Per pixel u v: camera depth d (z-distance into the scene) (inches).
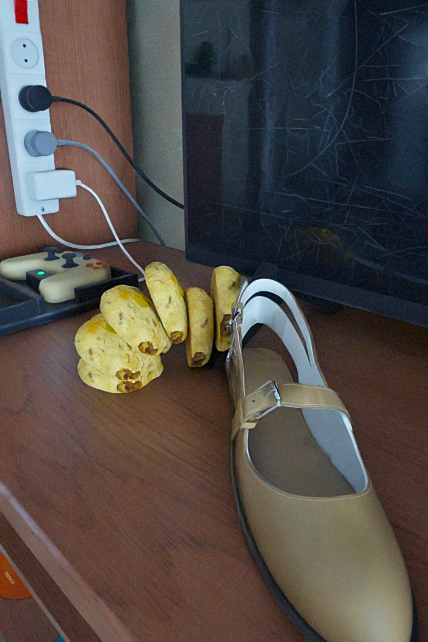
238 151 17.10
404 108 12.59
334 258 15.48
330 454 11.11
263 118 15.93
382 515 8.23
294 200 15.97
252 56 15.55
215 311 15.36
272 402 9.79
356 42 12.99
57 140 26.40
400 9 11.92
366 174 13.90
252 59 15.58
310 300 19.51
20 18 23.89
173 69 30.36
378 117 13.17
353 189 14.33
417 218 13.18
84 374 14.86
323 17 13.45
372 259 14.52
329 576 7.14
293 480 10.48
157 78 31.63
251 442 11.69
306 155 15.16
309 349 11.81
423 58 11.88
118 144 27.01
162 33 30.16
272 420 12.36
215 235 19.11
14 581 28.56
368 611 6.61
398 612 6.65
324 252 15.69
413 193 13.07
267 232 17.17
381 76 12.78
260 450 11.44
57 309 20.17
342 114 13.90
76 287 20.98
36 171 26.87
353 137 13.86
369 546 7.37
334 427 10.68
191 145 18.69
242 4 15.24
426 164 12.60
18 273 23.49
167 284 14.36
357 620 6.61
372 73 12.93
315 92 14.32
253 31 15.24
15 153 26.01
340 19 13.12
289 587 7.65
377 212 13.98
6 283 21.36
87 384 15.08
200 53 17.08
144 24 31.10
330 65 13.73
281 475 10.63
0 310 18.24
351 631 6.60
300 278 16.71
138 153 35.22
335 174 14.62
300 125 15.01
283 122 15.42
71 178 27.31
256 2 14.86
